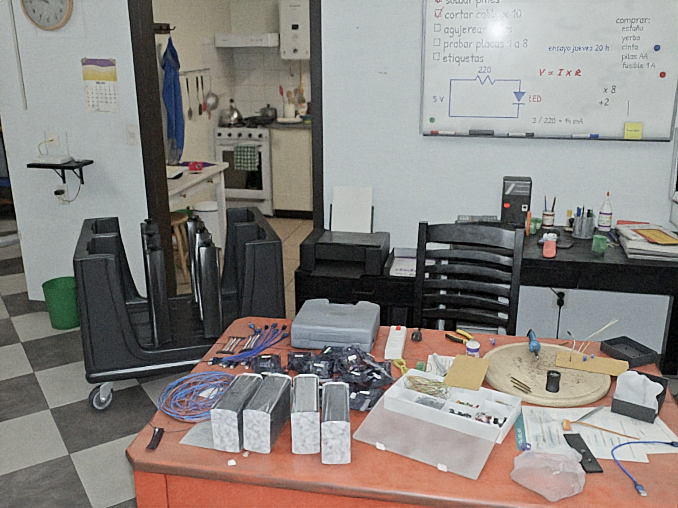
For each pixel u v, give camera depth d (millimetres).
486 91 3326
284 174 6303
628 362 2004
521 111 3319
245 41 6127
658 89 3156
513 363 1986
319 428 1579
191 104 5815
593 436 1656
